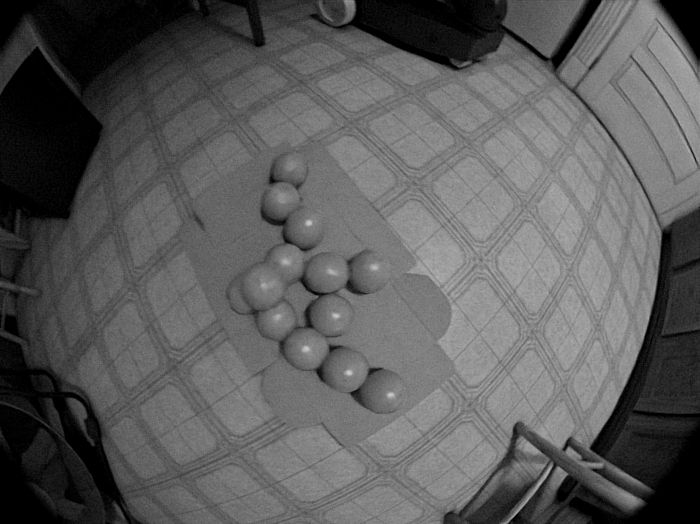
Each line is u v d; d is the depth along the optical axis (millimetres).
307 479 373
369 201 542
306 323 467
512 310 483
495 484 352
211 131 594
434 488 363
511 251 521
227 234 511
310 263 435
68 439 255
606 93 591
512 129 633
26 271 443
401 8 566
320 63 679
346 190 545
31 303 411
